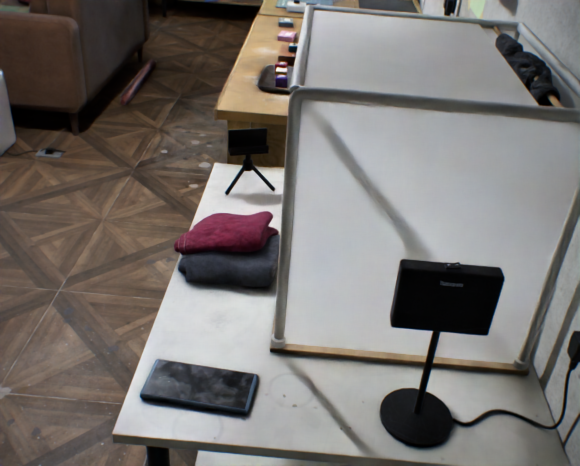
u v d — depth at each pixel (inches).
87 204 106.39
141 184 113.50
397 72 32.72
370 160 31.01
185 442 31.88
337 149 30.79
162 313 39.91
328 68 32.49
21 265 90.88
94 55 128.60
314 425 33.19
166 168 119.40
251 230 43.84
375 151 30.73
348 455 31.75
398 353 37.79
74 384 72.60
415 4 80.02
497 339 36.68
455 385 36.36
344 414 33.97
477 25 42.54
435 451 32.31
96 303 84.93
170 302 40.88
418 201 32.08
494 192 31.57
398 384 36.12
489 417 34.49
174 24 204.85
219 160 123.81
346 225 33.09
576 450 31.94
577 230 34.09
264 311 40.77
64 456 64.39
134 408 33.32
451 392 35.87
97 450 65.27
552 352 35.97
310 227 33.28
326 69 32.33
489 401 35.49
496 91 31.25
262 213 46.91
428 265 28.75
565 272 35.16
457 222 32.62
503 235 32.88
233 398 33.87
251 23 212.50
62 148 123.48
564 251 32.91
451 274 28.39
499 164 30.74
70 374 73.85
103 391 72.01
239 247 43.23
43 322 81.05
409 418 33.47
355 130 30.21
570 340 30.84
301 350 37.44
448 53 36.35
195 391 34.11
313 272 34.83
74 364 75.24
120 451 65.36
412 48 36.71
